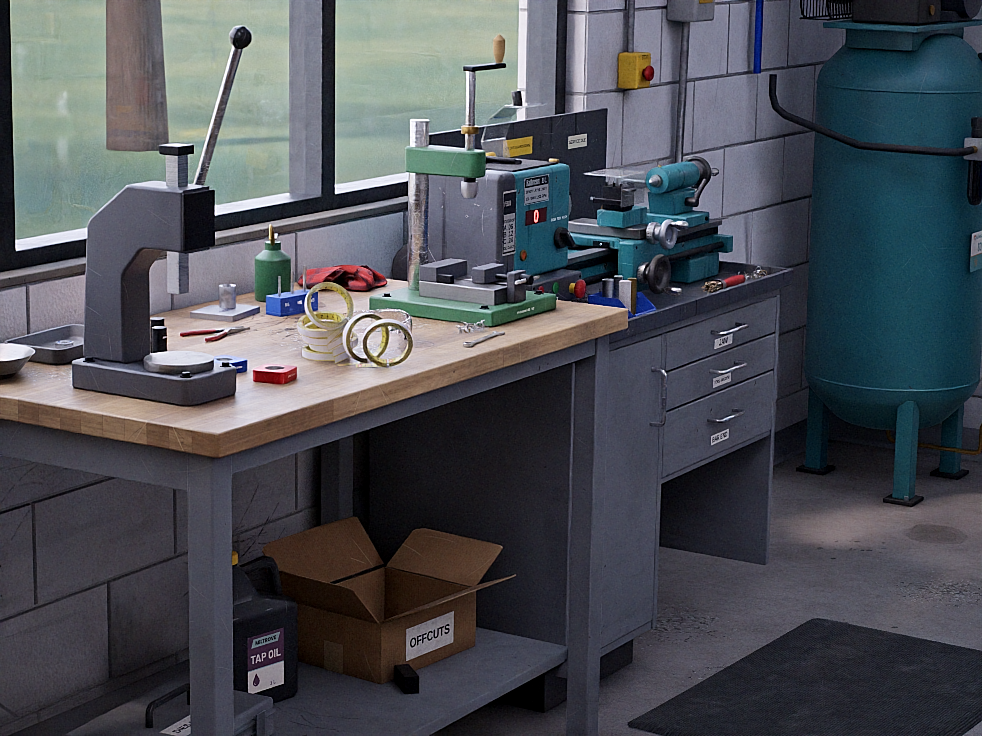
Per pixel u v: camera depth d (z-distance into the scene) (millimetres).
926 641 5301
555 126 5465
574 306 4490
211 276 4510
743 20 6403
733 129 6433
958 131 6334
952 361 6480
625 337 4782
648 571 5054
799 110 6800
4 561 4101
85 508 4273
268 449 3582
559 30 5653
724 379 5265
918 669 5109
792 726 4749
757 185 6613
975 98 6345
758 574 5835
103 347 3686
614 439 4839
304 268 4387
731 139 6429
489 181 4587
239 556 4703
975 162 6392
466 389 4065
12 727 4173
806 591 5700
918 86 6286
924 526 6301
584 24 5658
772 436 5538
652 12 5938
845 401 6551
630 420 4891
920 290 6402
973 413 7021
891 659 5173
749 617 5489
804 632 5354
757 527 5592
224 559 3511
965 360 6515
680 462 5123
